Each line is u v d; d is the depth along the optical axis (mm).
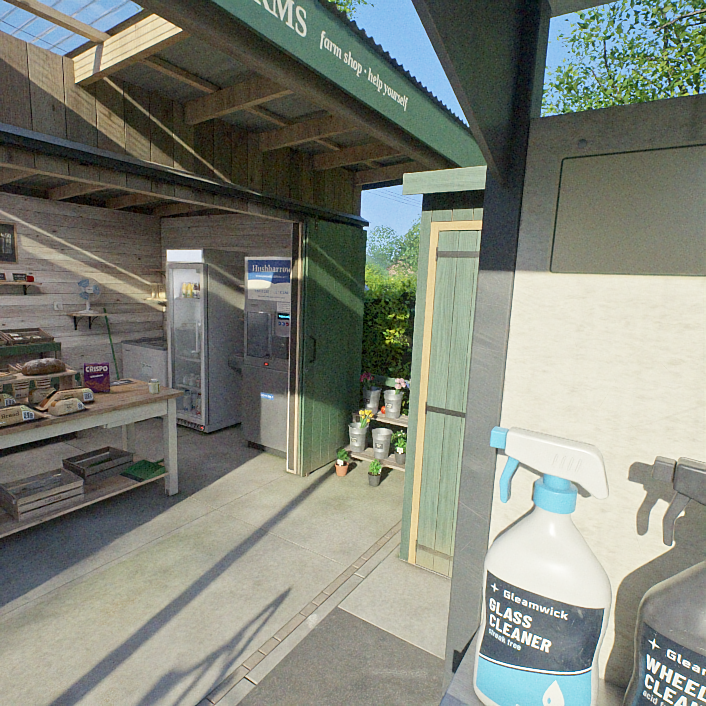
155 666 2007
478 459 523
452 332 2507
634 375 430
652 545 439
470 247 2400
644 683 368
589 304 444
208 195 2908
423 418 2663
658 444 426
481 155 3569
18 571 2598
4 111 1974
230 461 4258
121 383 3635
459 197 2405
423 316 2593
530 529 403
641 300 421
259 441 4439
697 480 339
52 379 4365
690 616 342
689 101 386
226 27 1582
